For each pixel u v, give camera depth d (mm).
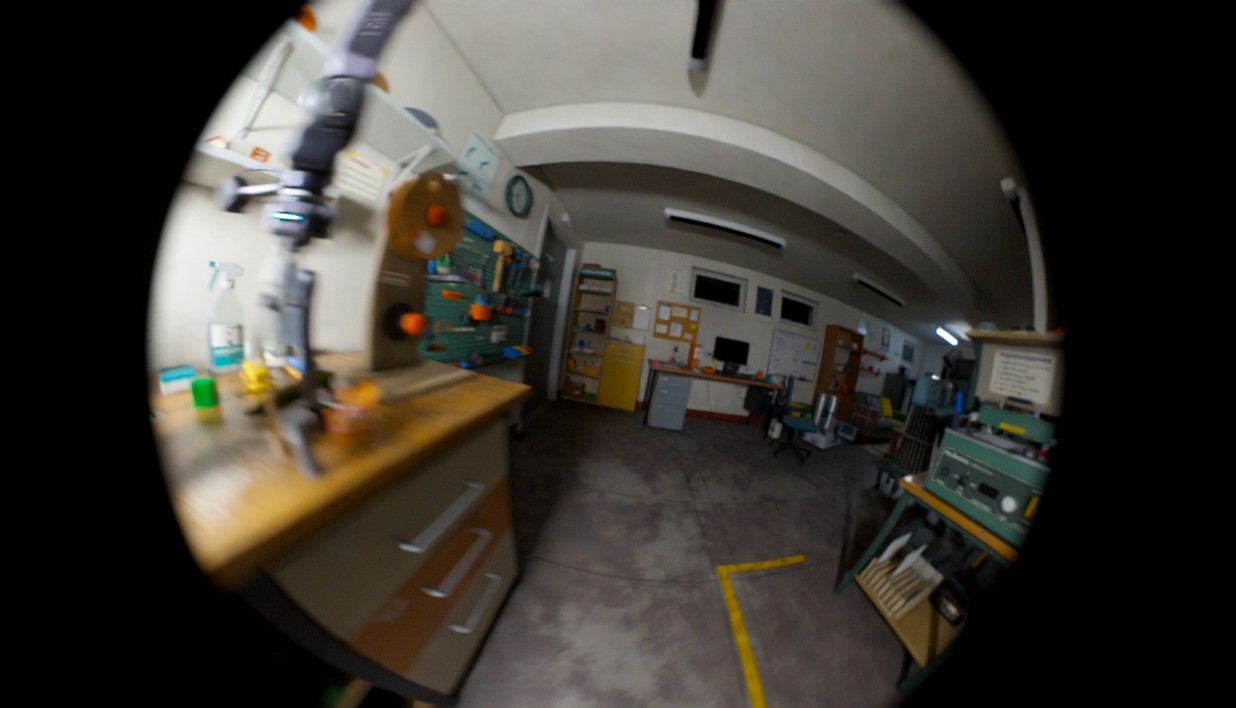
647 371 3207
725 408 3105
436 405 327
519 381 1910
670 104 705
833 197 713
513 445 1744
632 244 3009
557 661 311
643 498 1346
